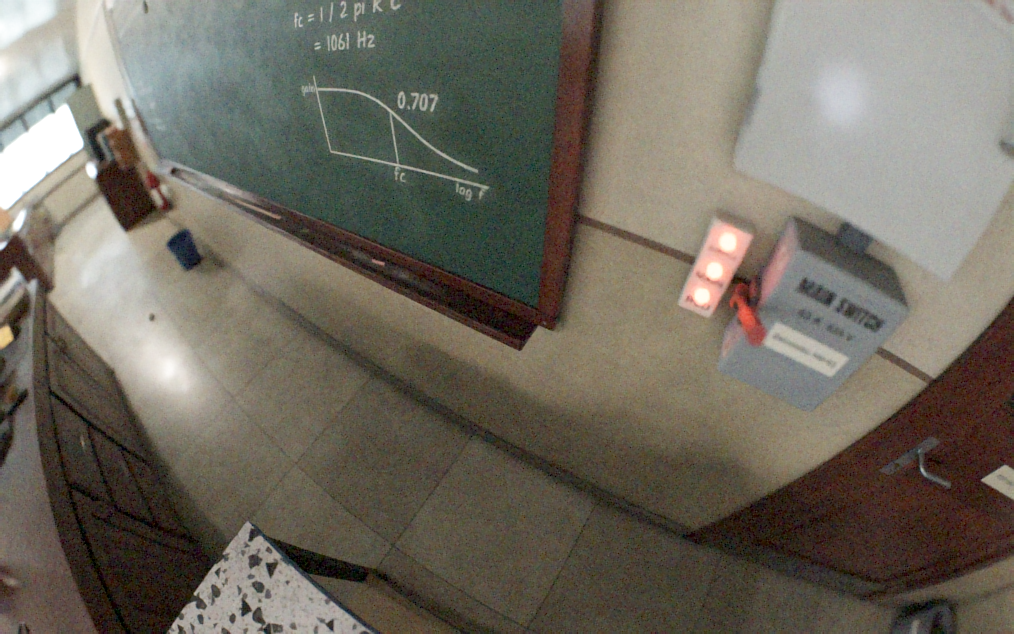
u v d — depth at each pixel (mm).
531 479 1446
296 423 1558
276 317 1998
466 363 1166
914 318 350
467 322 800
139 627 379
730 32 295
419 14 435
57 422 638
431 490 1401
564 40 377
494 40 424
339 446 1502
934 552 540
